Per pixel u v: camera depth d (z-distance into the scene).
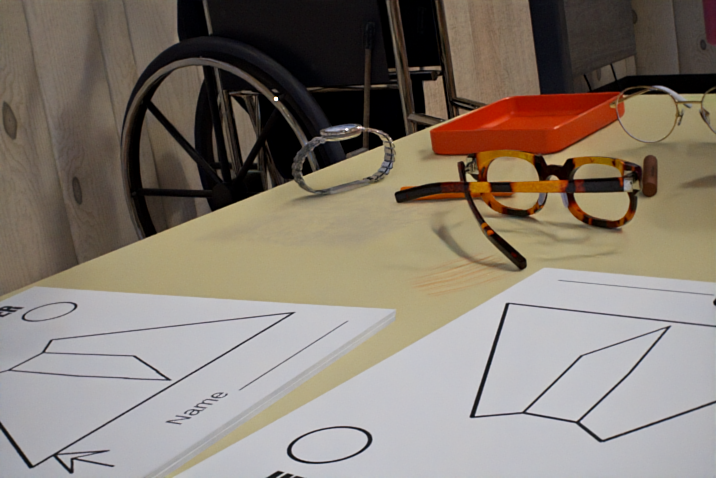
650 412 0.455
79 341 0.639
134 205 2.352
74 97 2.327
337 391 0.527
